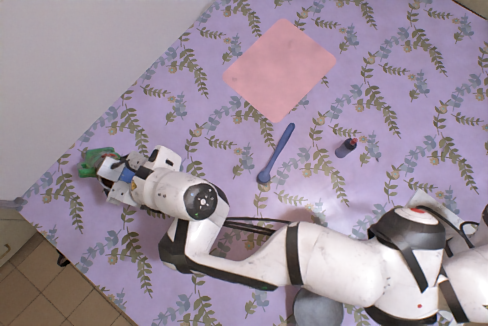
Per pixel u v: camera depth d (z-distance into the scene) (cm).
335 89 112.1
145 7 92.9
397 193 103.8
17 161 91.6
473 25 118.2
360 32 117.4
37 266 171.7
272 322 94.9
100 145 107.1
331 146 107.4
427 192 103.9
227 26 117.7
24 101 80.1
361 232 100.9
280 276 52.0
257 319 95.0
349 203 103.0
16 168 93.1
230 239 100.2
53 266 171.7
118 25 89.0
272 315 95.3
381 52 115.5
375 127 109.0
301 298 94.2
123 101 110.8
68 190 103.6
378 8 119.8
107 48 91.4
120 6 85.1
